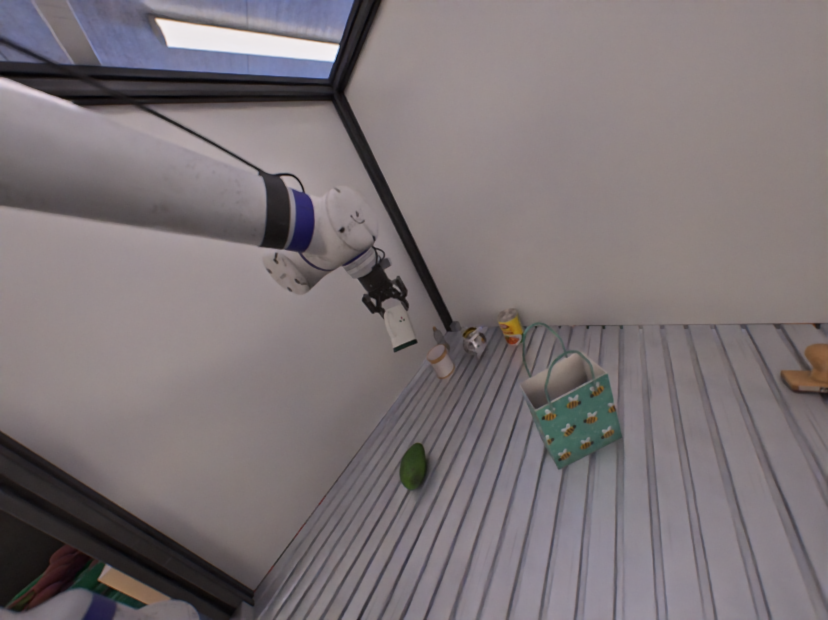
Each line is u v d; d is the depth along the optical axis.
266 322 0.586
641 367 0.501
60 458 0.371
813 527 0.254
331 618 0.408
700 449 0.348
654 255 0.491
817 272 0.373
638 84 0.384
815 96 0.301
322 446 0.655
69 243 0.395
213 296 0.519
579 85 0.427
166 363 0.461
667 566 0.281
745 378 0.390
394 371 0.857
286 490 0.584
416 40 0.554
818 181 0.331
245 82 0.576
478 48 0.489
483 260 0.781
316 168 0.715
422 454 0.544
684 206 0.426
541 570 0.329
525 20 0.426
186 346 0.483
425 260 0.970
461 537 0.409
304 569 0.505
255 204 0.256
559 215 0.563
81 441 0.386
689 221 0.432
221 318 0.526
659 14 0.339
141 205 0.195
